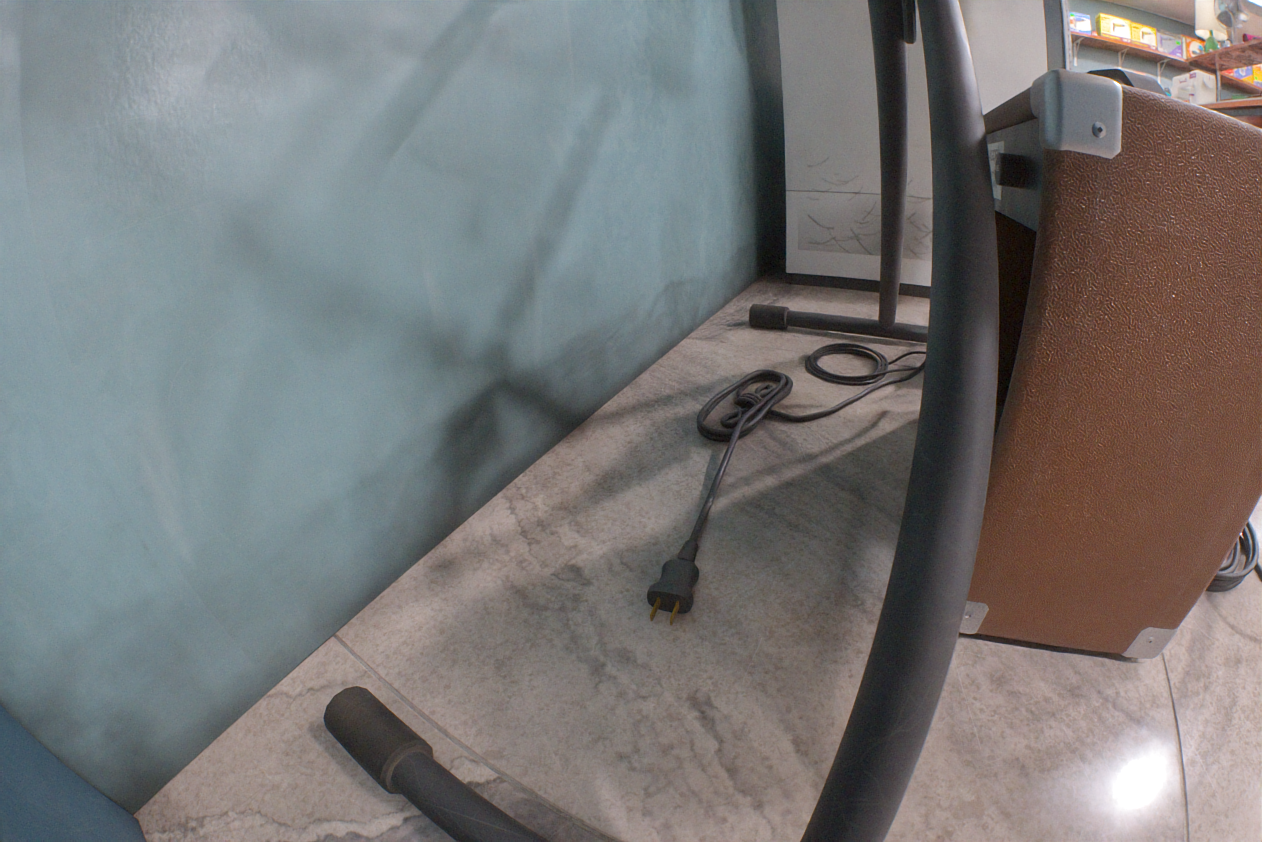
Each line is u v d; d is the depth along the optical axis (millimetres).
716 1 655
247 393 213
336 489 274
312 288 241
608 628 284
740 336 726
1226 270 99
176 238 161
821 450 439
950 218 148
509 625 288
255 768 171
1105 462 158
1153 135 99
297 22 180
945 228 149
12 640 74
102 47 88
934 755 180
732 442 436
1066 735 163
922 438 136
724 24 696
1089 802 124
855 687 227
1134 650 174
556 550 350
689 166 661
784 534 346
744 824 169
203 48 139
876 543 325
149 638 154
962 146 152
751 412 479
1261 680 115
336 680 239
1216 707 124
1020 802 142
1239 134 74
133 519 153
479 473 396
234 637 205
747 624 278
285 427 238
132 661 141
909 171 755
